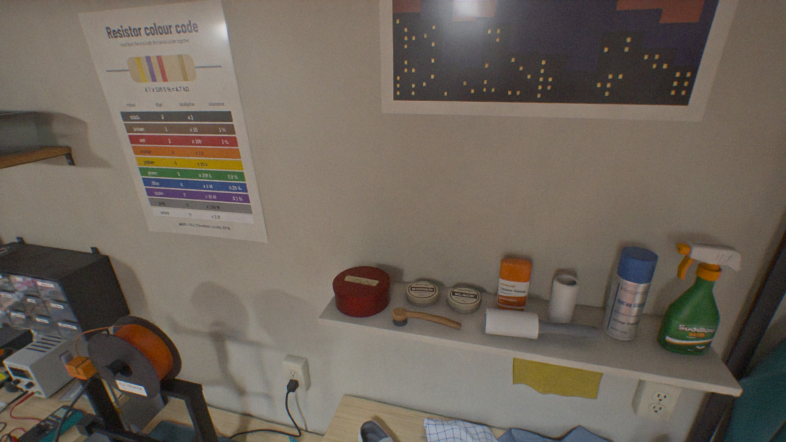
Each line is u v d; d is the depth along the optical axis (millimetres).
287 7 755
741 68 601
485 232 835
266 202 967
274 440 1271
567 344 726
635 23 614
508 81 699
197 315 1231
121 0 848
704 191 686
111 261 1239
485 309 834
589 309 825
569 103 687
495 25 669
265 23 780
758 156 642
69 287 1123
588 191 741
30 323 1277
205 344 1283
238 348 1242
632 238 754
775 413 736
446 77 726
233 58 831
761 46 584
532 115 712
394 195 860
